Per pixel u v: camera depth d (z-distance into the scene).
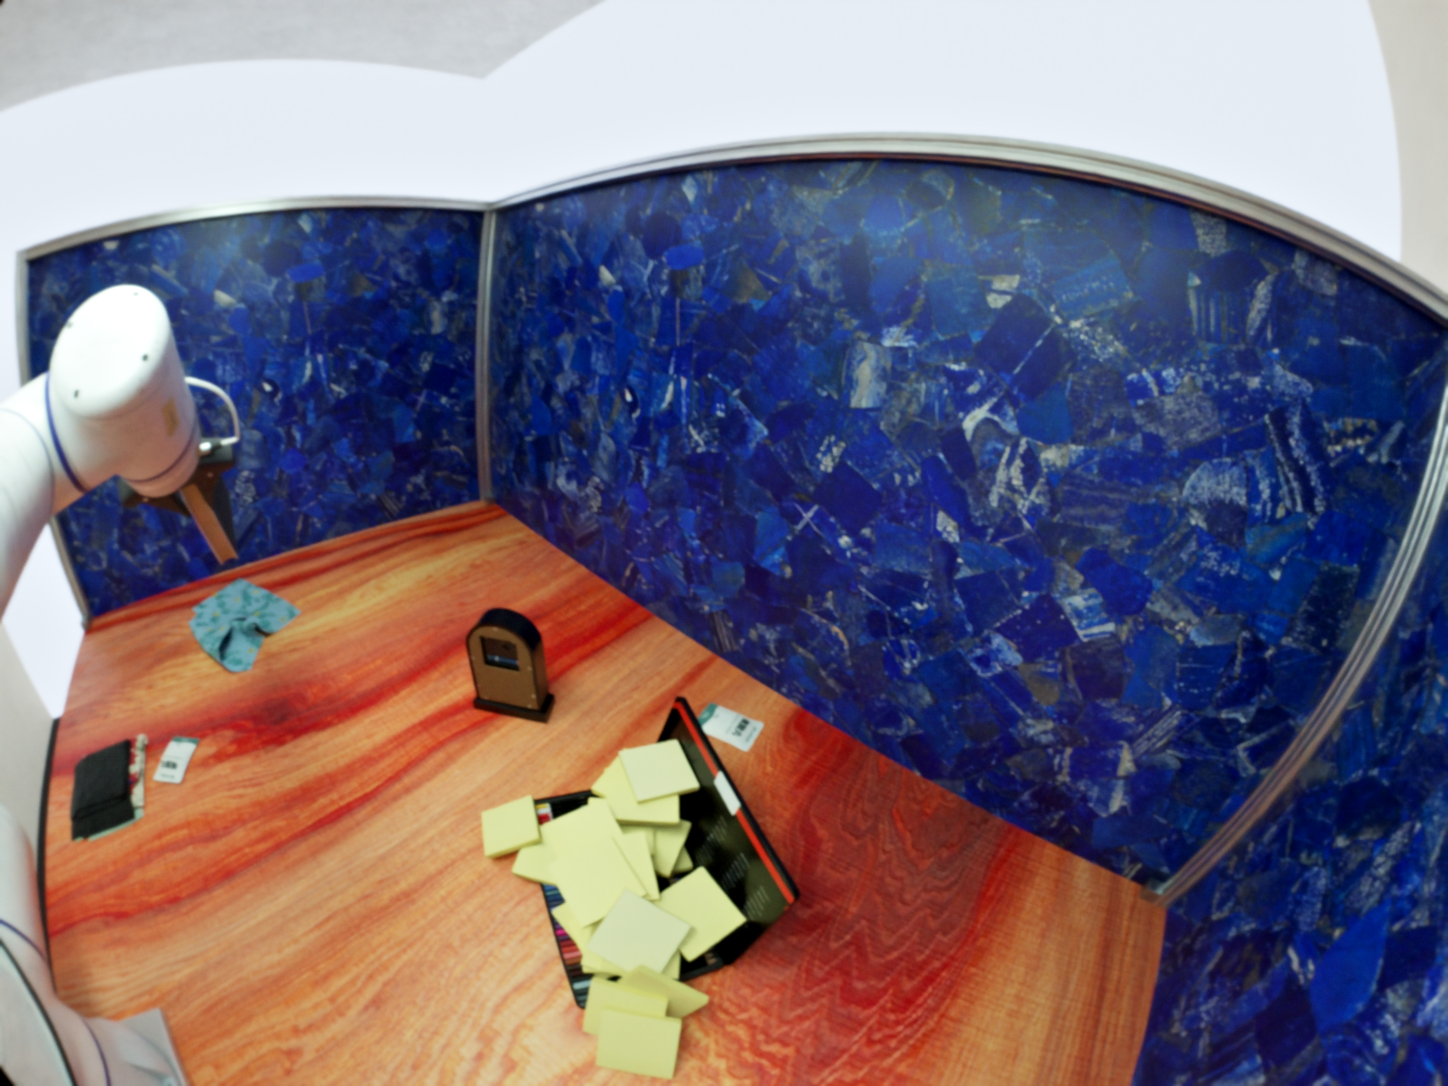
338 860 0.431
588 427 1.048
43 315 0.279
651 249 0.811
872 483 0.675
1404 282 0.158
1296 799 0.310
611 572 1.126
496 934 0.422
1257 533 0.370
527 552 1.221
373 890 0.416
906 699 0.723
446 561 1.120
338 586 0.940
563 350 1.043
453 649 0.852
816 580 0.776
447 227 1.044
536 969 0.396
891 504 0.665
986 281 0.506
